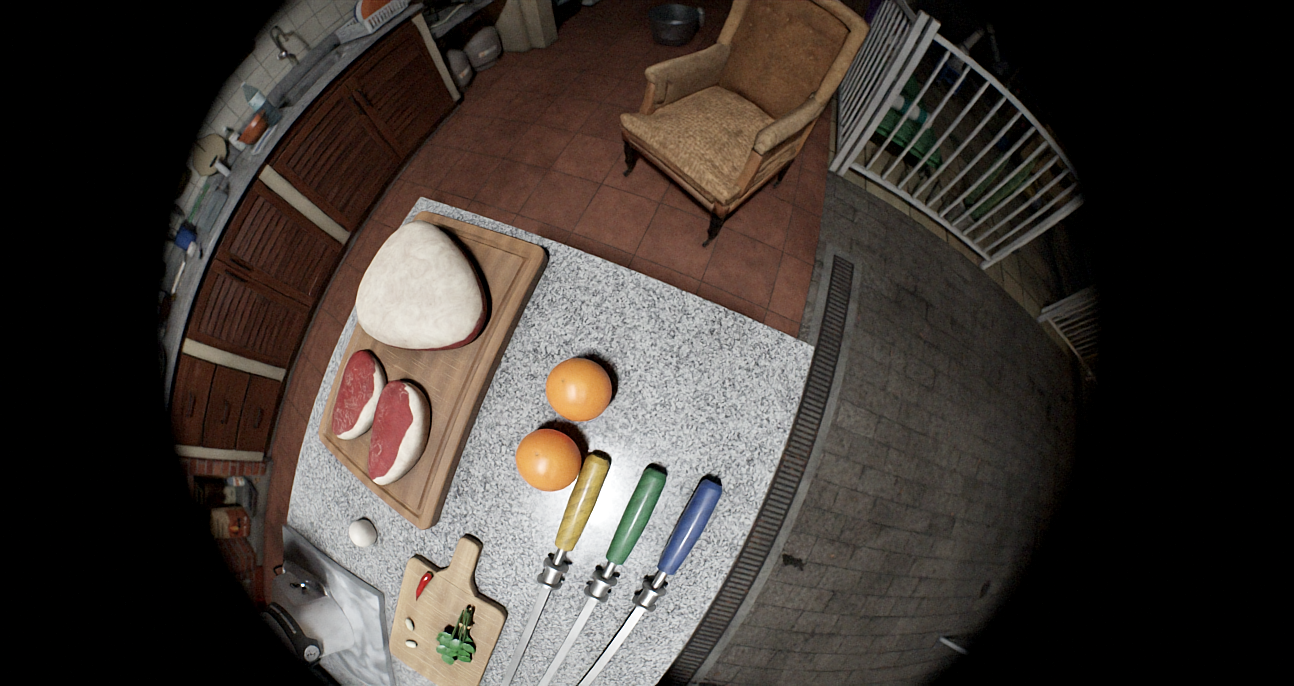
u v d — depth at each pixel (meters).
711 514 0.355
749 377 0.425
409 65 1.267
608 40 2.089
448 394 0.402
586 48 2.054
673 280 1.441
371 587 0.324
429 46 1.308
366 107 1.172
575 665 0.305
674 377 0.428
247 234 0.813
